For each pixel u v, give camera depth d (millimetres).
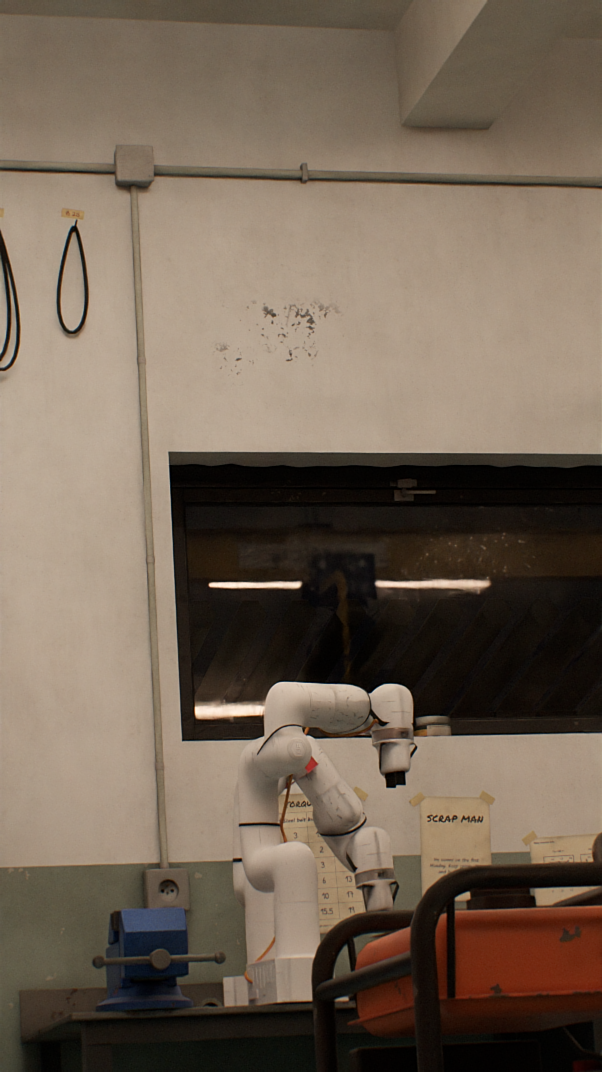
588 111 6078
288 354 5777
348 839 5303
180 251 5778
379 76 5981
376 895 5200
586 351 5936
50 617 5525
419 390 5826
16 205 5719
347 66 5970
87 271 5720
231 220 5821
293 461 5801
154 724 5506
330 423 5762
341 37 5983
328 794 5230
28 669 5489
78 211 5746
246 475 5842
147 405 5679
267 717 4926
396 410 5803
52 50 5821
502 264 5941
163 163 5817
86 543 5579
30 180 5739
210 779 5520
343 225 5877
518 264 5949
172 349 5721
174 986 4739
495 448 5834
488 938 2693
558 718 5914
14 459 5587
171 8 5835
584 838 5669
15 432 5601
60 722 5478
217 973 5429
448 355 5860
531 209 5988
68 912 5391
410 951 2644
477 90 5795
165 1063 5363
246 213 5833
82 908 5399
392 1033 2917
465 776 5644
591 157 6052
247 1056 5403
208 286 5773
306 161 5893
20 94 5780
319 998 3012
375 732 5034
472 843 5611
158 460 5656
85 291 5692
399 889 5554
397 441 5786
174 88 5864
